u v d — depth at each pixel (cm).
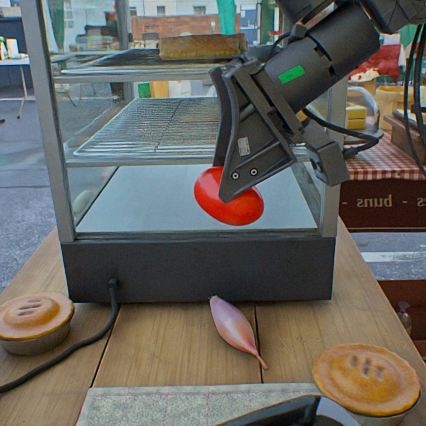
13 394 55.1
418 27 45.0
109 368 58.8
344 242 89.6
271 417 40.8
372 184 211.4
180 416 50.8
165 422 50.1
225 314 61.8
